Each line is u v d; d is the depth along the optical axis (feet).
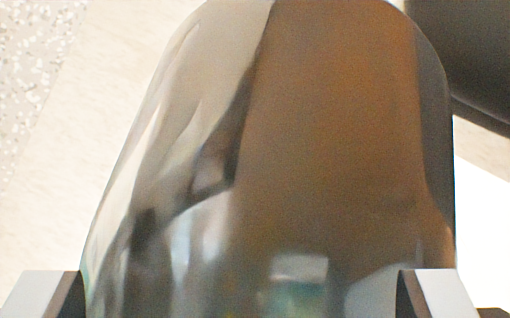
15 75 1.729
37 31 1.689
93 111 3.099
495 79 3.075
